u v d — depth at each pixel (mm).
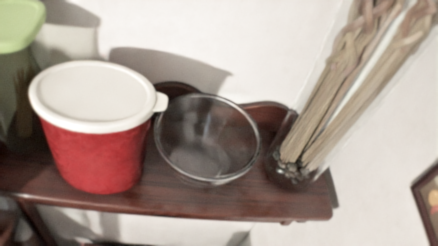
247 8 451
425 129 397
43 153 509
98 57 507
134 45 494
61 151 407
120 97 389
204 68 537
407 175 424
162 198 509
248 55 518
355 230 529
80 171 434
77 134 365
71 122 348
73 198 474
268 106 592
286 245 795
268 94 589
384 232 454
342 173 596
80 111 363
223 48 506
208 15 458
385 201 464
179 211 502
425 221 360
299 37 492
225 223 1041
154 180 526
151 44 494
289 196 561
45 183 477
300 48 509
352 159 569
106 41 484
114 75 411
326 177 653
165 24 467
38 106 351
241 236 1142
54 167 498
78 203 473
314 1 442
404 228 412
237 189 549
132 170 464
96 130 356
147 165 541
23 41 341
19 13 371
